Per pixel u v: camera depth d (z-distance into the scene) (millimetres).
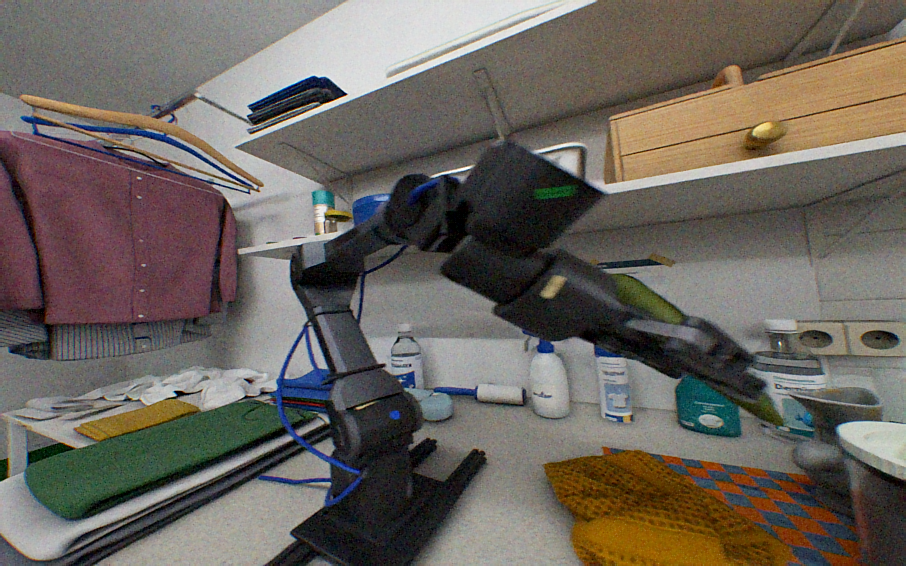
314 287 393
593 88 551
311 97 601
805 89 321
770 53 487
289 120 617
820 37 460
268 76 1044
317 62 948
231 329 1115
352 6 892
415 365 690
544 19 411
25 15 899
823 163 312
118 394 834
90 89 1206
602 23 418
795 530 274
